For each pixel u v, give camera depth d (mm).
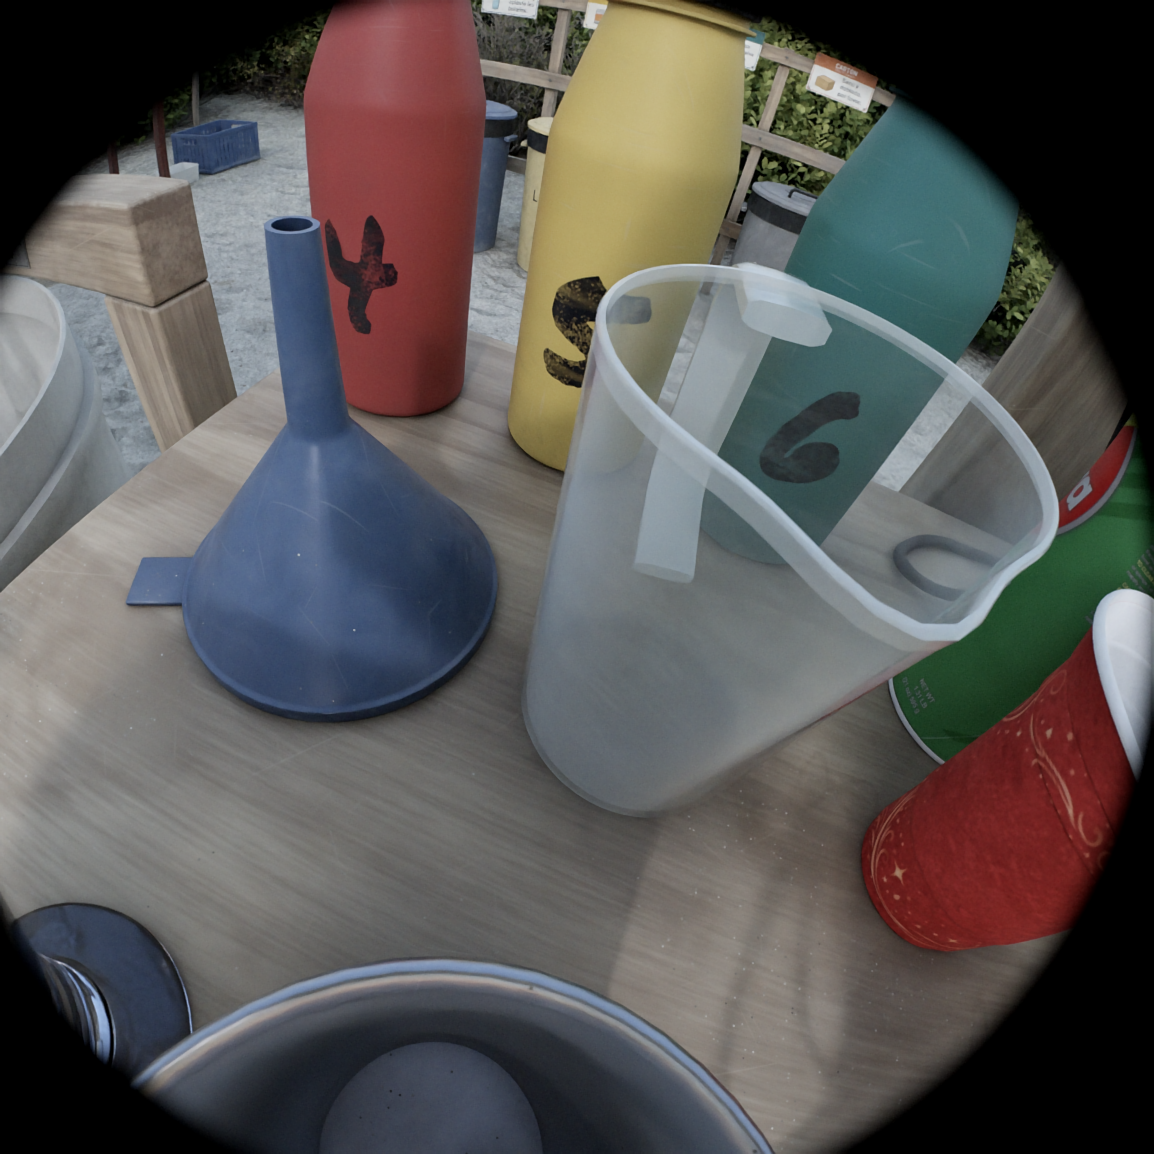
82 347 372
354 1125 110
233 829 150
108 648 175
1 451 248
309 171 196
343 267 213
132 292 231
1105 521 131
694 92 148
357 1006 59
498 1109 118
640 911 154
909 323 156
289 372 130
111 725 160
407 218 198
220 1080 54
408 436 266
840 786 188
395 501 164
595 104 157
